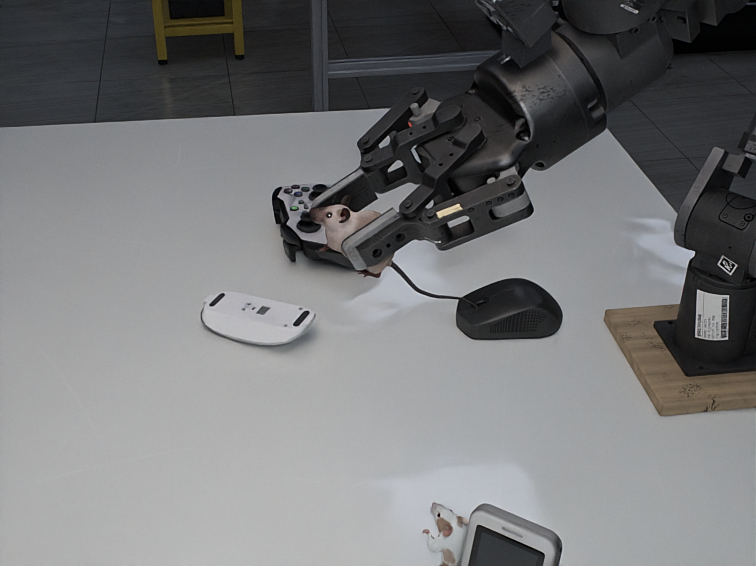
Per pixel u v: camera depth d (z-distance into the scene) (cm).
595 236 113.9
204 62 381.0
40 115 338.7
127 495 79.4
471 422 87.1
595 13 57.0
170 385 90.8
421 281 105.7
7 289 103.5
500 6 54.7
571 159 130.3
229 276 106.1
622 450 84.4
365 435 85.6
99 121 335.2
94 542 75.3
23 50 389.4
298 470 81.9
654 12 57.6
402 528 76.8
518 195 56.4
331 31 411.6
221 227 114.6
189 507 78.4
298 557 74.3
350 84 364.7
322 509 78.4
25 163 127.4
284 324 94.6
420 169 63.7
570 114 58.8
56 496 79.2
